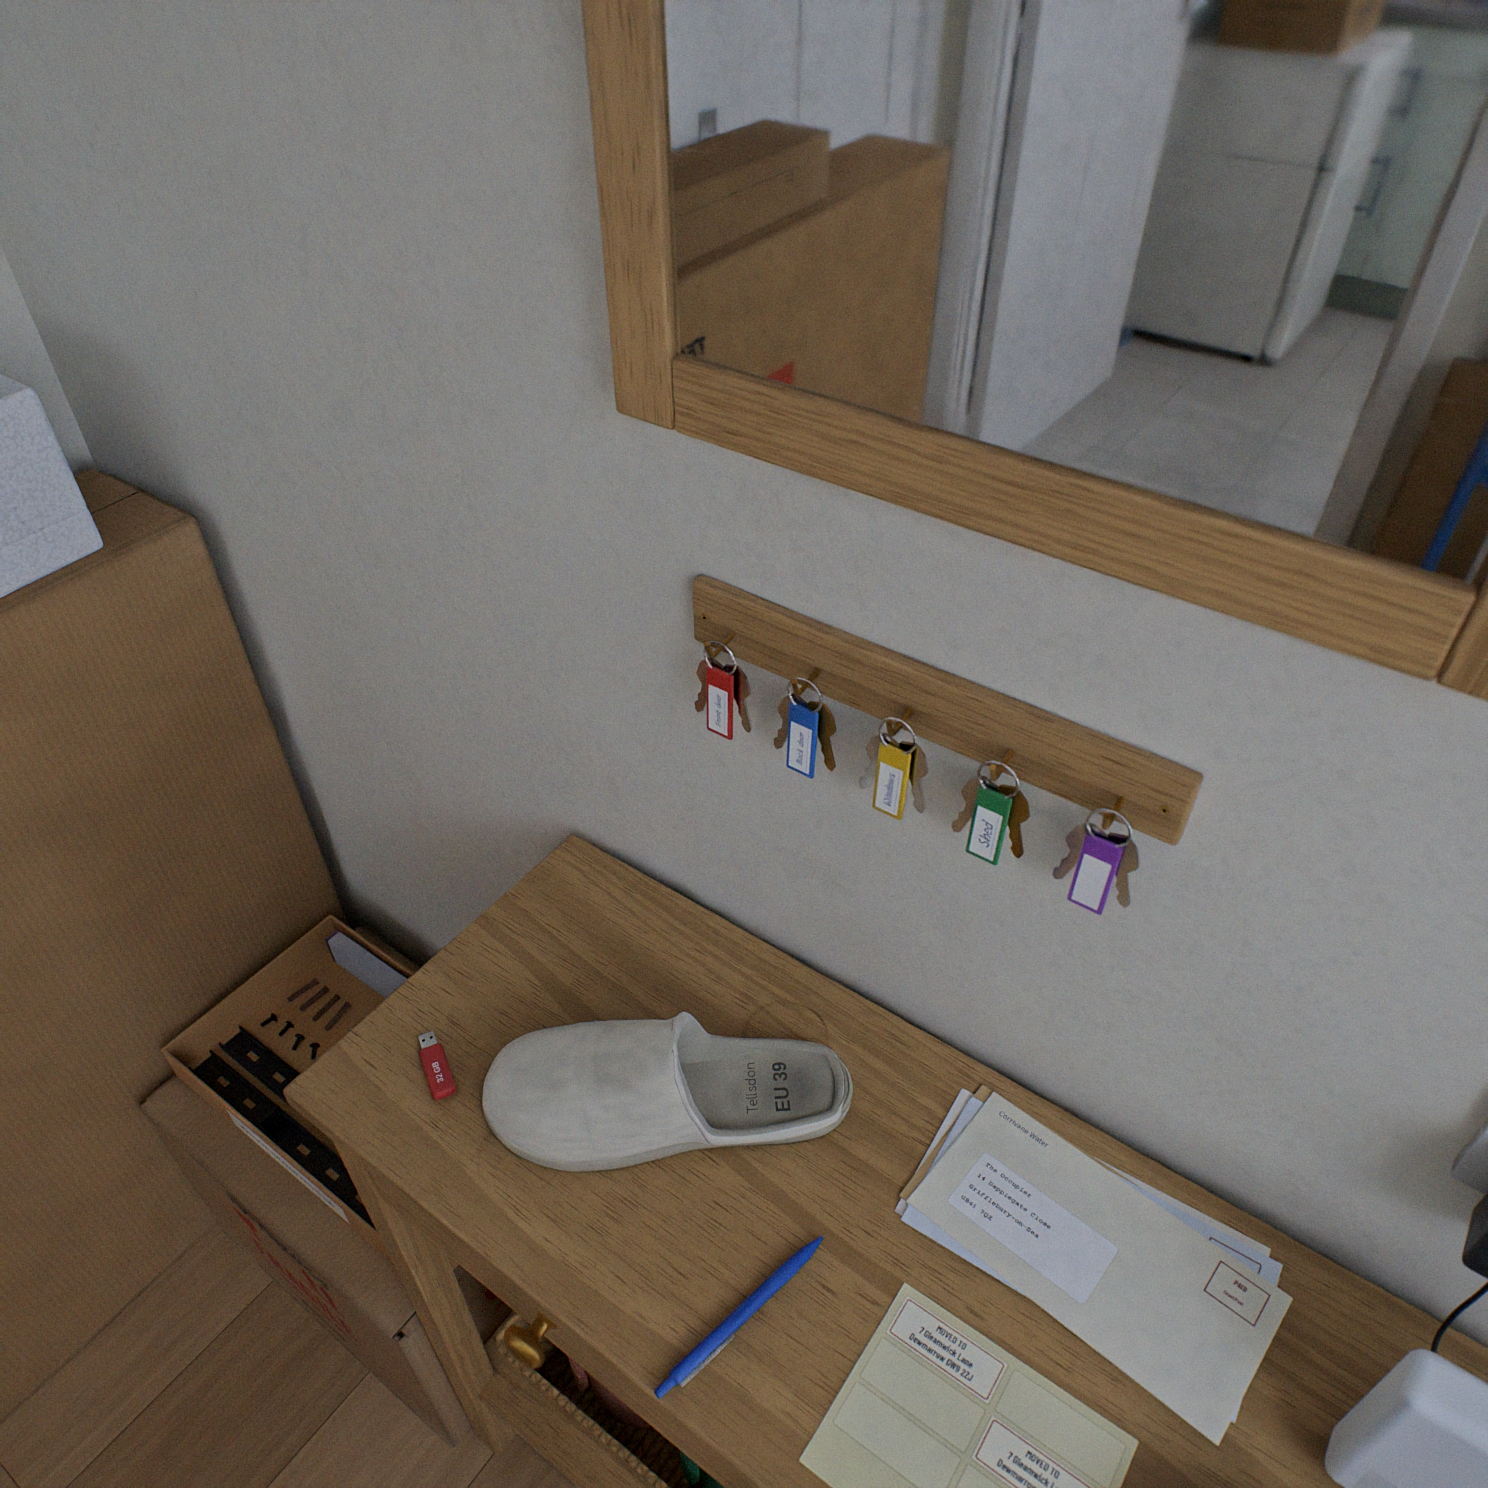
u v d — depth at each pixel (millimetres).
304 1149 1281
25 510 992
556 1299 723
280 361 915
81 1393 1399
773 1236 752
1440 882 558
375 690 1144
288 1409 1383
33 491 991
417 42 648
